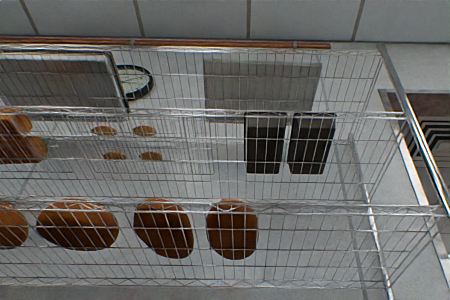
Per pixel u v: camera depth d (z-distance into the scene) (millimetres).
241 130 1725
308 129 1122
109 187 1490
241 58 2122
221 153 1625
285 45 2161
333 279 1249
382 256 1258
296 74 1362
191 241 1023
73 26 2187
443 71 2072
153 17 2140
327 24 2169
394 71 1179
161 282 1231
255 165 1259
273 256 1301
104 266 1265
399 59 2145
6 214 885
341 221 1402
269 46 2163
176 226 943
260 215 1414
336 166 1587
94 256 1289
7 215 888
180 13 2119
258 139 1159
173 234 967
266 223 1391
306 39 2248
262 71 1352
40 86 1412
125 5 2083
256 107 1492
